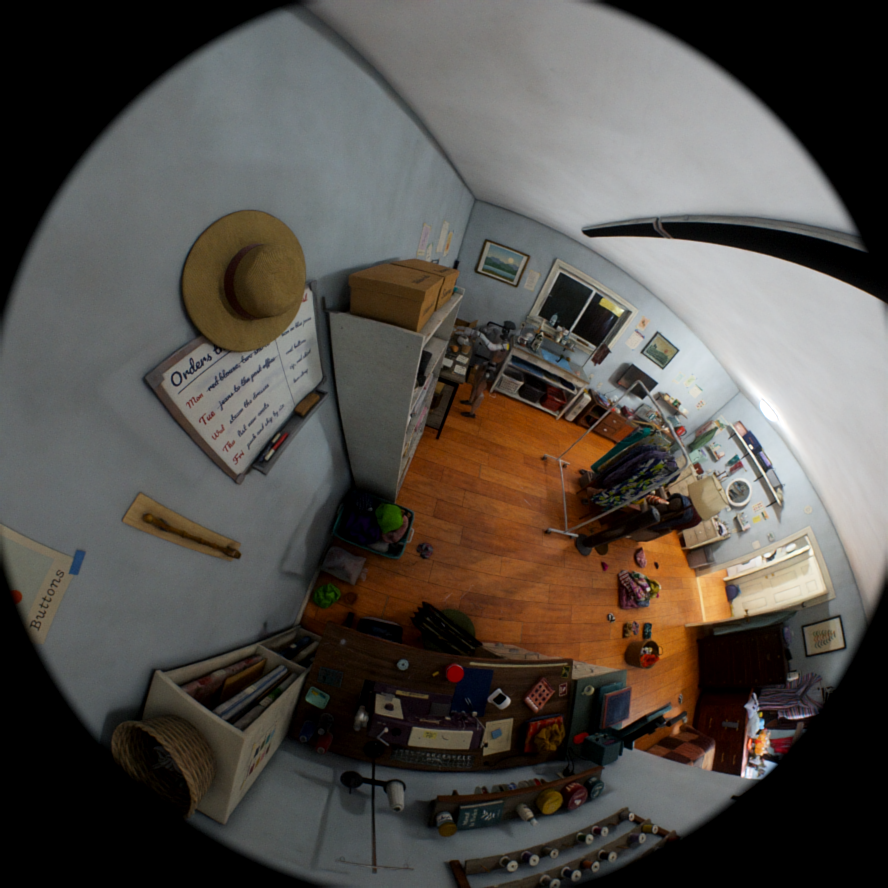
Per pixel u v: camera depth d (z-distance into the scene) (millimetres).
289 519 850
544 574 1814
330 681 550
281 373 557
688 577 2077
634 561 2100
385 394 871
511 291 2540
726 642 945
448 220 1369
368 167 399
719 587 2029
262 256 254
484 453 2560
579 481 2706
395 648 723
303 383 689
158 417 218
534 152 453
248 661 444
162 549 235
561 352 2998
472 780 315
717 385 2263
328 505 1314
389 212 661
